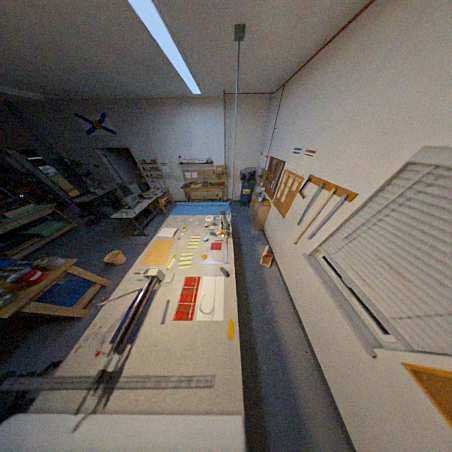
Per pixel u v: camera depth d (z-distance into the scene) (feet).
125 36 3.266
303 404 3.445
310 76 4.210
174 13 2.687
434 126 1.713
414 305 1.970
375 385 2.420
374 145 2.416
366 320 2.783
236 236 9.454
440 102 1.662
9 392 2.997
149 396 2.121
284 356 4.216
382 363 2.310
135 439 1.627
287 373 3.908
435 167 1.764
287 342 4.506
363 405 2.634
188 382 2.234
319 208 3.712
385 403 2.266
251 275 6.744
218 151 10.496
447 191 1.668
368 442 2.539
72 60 4.202
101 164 11.313
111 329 2.883
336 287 3.485
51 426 1.734
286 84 5.867
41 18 2.749
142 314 3.120
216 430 1.693
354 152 2.796
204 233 5.798
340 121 3.129
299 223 4.935
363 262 2.697
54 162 11.047
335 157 3.285
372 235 2.519
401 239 2.124
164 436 1.647
